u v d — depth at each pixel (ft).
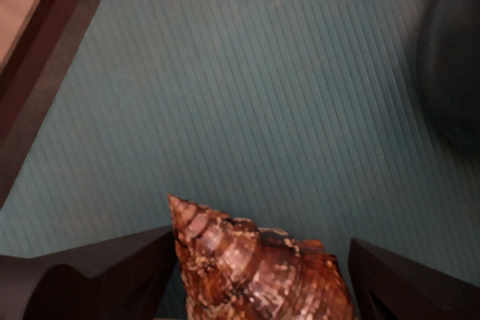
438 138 0.529
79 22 2.890
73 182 0.481
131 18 0.477
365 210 0.524
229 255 0.371
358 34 0.509
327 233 0.520
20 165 2.906
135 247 0.344
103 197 0.486
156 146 0.489
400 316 0.311
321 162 0.514
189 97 0.490
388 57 0.515
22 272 0.217
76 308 0.251
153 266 0.374
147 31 0.479
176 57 0.485
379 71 0.515
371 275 0.373
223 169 0.500
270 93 0.501
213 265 0.371
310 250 0.422
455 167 0.535
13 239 0.477
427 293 0.282
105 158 0.483
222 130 0.497
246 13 0.491
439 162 0.532
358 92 0.513
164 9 0.480
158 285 0.392
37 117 2.899
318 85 0.507
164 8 0.480
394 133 0.522
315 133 0.510
